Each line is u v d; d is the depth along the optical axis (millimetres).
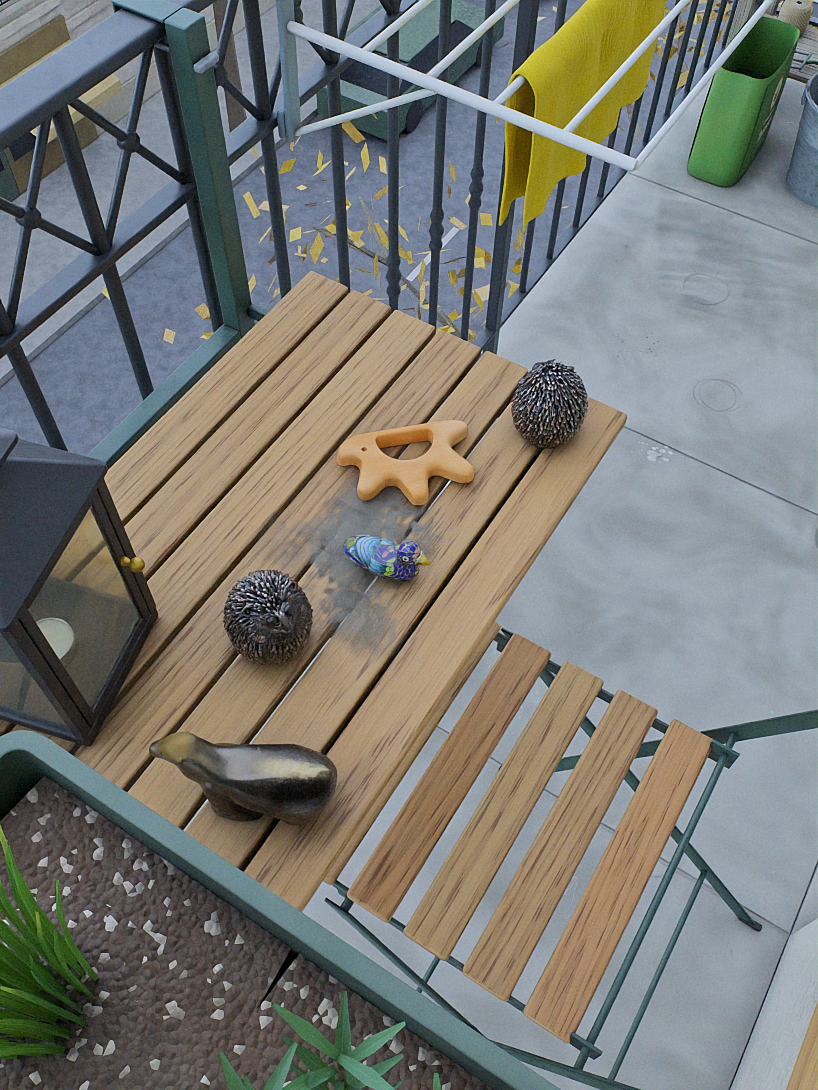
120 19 744
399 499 831
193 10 766
